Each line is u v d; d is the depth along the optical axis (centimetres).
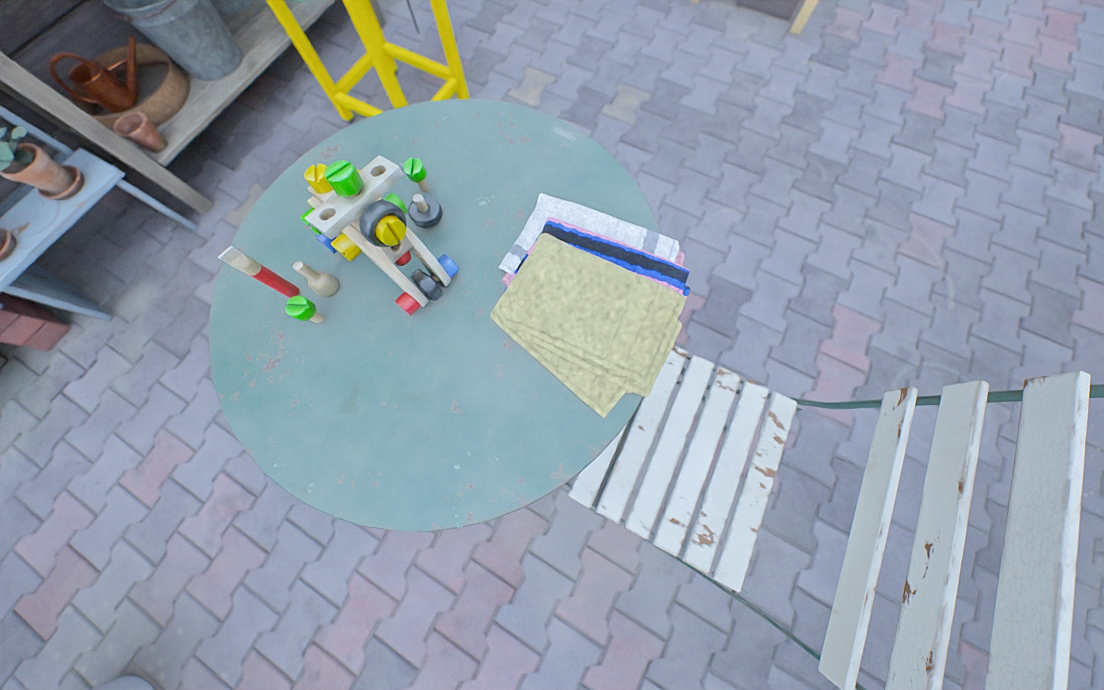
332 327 52.6
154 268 140.8
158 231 145.8
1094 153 141.8
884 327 123.1
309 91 166.6
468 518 44.3
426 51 171.6
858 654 43.3
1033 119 147.0
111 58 137.1
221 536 110.8
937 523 42.1
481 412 48.1
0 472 119.0
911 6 169.1
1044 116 147.3
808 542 104.6
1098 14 163.4
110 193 152.5
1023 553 34.8
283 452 47.4
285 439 47.9
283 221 58.5
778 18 170.4
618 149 150.1
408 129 63.4
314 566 107.4
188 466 117.4
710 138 150.1
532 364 49.8
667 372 72.7
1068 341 119.4
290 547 109.1
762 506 64.8
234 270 56.1
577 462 45.8
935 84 154.5
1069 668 93.9
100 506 114.7
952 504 41.5
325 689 98.2
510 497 44.8
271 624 103.3
